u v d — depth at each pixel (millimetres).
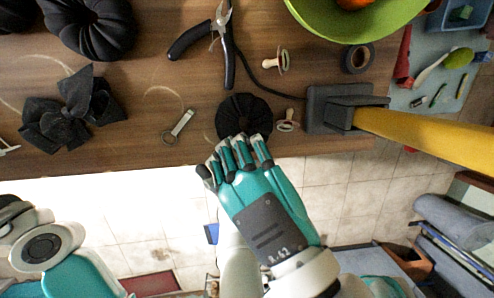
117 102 276
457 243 1222
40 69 249
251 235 102
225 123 273
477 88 1179
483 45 616
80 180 1145
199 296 1680
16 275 1408
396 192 1481
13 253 204
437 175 1453
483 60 602
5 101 260
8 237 207
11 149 282
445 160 147
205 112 296
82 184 1158
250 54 269
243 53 267
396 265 1432
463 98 690
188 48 257
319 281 82
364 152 1288
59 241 223
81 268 230
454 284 1463
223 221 458
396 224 1643
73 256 230
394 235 1704
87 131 289
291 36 265
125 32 220
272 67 279
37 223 222
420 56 609
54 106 256
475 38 604
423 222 1653
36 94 261
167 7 236
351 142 349
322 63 285
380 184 1427
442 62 625
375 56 289
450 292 1496
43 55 243
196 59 264
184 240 1447
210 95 286
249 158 116
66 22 205
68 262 225
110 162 314
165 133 303
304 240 95
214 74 275
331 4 248
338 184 1382
